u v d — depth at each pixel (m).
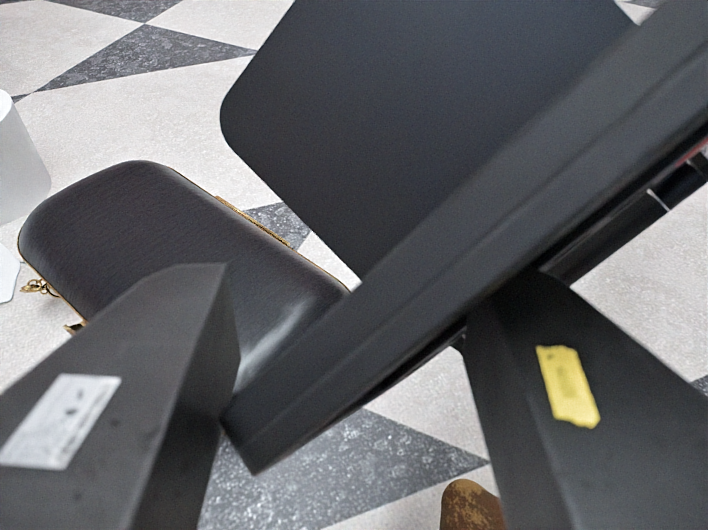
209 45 0.492
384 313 0.076
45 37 0.498
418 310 0.073
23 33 0.503
